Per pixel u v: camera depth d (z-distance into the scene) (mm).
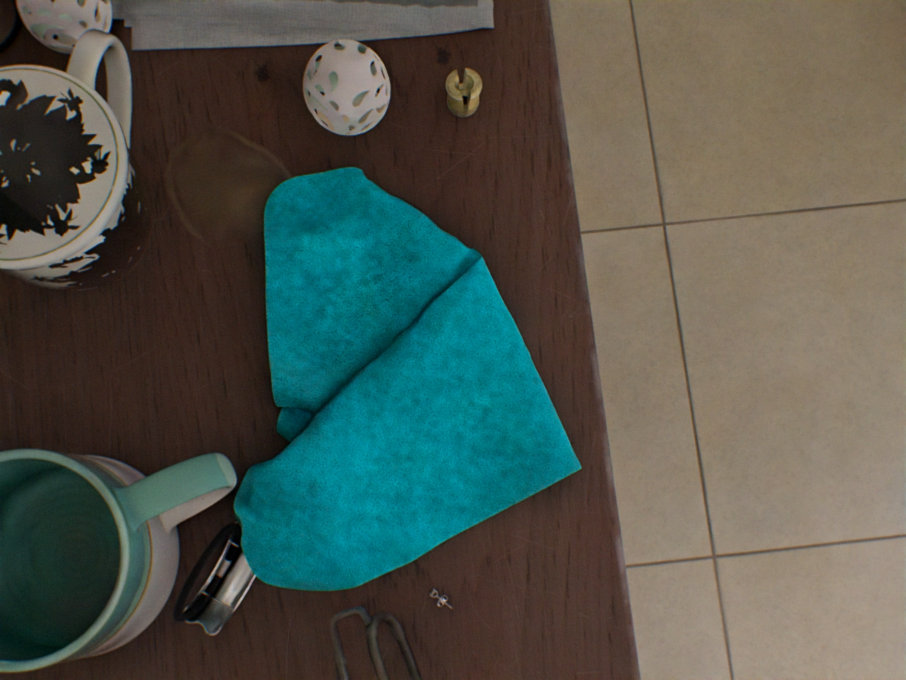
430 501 534
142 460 547
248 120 580
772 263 1457
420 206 572
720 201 1472
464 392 541
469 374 542
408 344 537
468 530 542
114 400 552
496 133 580
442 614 534
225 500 543
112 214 460
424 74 585
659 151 1484
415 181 575
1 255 451
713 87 1502
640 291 1448
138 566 471
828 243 1463
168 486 469
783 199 1473
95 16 590
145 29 586
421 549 532
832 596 1379
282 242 552
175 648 530
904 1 1528
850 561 1387
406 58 587
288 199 568
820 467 1408
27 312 560
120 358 556
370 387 533
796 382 1428
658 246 1460
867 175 1481
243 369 555
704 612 1374
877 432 1417
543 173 576
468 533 542
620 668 531
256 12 586
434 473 535
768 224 1467
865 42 1516
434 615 534
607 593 537
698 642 1367
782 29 1518
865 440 1415
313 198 568
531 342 560
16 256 451
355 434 526
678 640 1367
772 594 1378
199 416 551
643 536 1390
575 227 571
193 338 558
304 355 552
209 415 551
